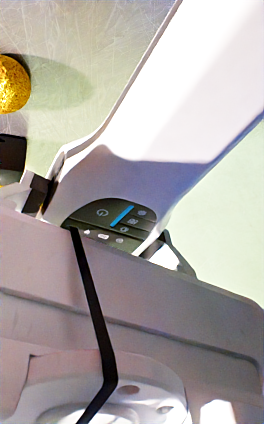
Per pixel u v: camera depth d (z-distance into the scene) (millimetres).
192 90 93
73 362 77
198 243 380
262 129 465
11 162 403
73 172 135
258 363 129
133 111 107
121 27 346
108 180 124
